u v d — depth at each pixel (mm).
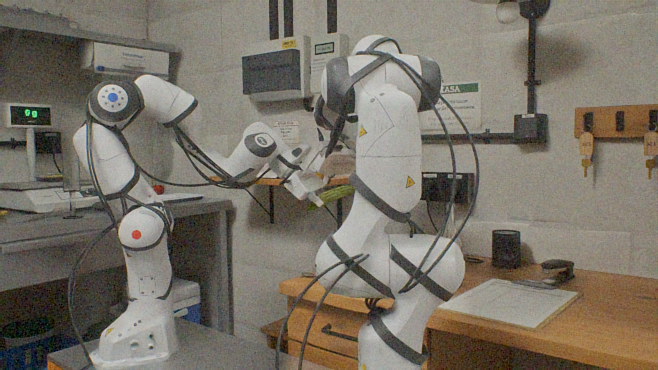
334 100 900
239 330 2382
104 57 2171
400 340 851
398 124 820
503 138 1556
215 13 2331
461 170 1670
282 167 1527
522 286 1284
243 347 1393
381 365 861
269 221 2217
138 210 1286
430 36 1705
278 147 1536
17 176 2194
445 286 849
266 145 1472
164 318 1349
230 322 2418
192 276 2567
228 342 1429
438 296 850
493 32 1577
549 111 1493
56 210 1811
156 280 1332
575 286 1294
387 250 857
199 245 2518
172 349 1360
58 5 2303
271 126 2168
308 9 2006
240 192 2314
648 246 1366
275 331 1893
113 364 1275
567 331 992
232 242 2370
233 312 2398
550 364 1541
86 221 1773
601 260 1437
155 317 1336
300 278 1403
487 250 1635
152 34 2630
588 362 913
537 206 1533
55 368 1340
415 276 836
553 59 1477
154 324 1329
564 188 1483
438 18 1682
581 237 1465
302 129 2069
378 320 878
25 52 2201
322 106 1270
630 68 1363
